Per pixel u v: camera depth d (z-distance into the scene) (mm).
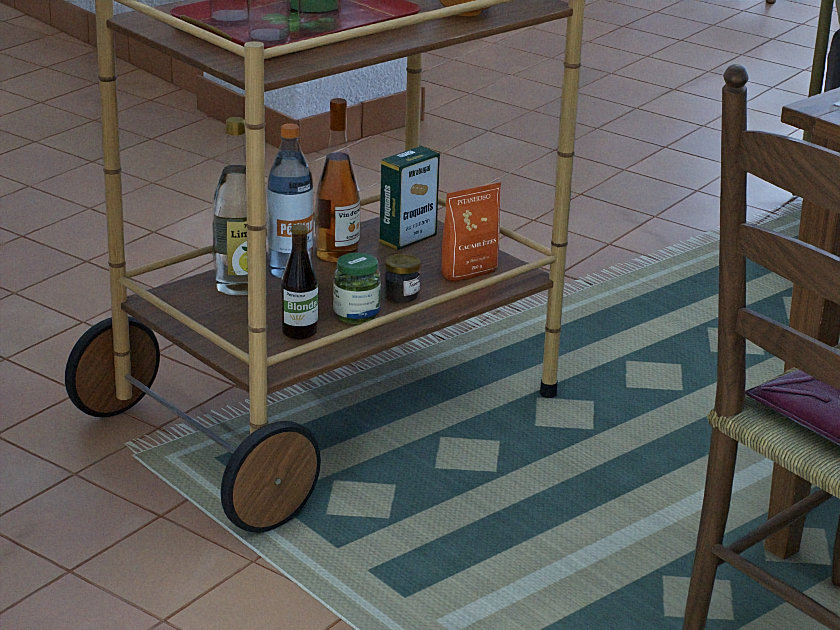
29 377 3244
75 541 2774
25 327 3422
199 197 4022
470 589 2686
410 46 2691
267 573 2713
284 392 3223
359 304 2920
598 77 4859
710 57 5047
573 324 3497
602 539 2818
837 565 2704
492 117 4549
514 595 2675
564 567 2745
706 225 3966
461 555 2766
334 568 2725
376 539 2799
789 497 2731
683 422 3161
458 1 2808
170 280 3631
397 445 3060
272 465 2760
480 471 2992
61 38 5029
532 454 3047
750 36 5238
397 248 3217
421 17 2676
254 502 2763
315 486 2934
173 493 2908
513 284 3105
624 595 2683
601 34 5211
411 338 2927
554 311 3149
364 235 3274
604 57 5017
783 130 4529
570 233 3903
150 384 3150
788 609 2663
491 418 3154
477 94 4704
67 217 3903
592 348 3407
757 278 3715
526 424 3139
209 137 4363
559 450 3062
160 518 2840
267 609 2630
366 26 2615
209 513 2852
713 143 4430
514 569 2737
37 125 4402
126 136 4352
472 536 2815
